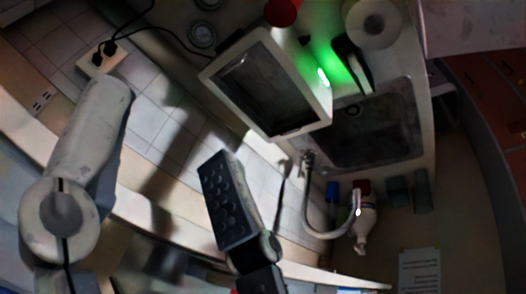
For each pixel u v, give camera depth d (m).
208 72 0.402
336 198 0.910
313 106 0.422
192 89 0.558
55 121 0.267
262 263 0.056
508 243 0.396
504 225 0.446
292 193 0.862
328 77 0.528
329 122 0.448
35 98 0.230
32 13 0.195
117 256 0.316
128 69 0.415
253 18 0.432
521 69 0.475
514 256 0.338
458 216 0.702
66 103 0.290
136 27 0.430
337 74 0.513
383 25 0.303
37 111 0.227
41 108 0.235
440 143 0.969
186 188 0.498
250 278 0.053
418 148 0.649
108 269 0.290
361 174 0.874
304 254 0.844
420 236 0.793
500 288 0.371
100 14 0.346
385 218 0.979
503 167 0.457
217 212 0.066
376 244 0.927
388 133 0.802
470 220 0.644
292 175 0.874
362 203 0.917
